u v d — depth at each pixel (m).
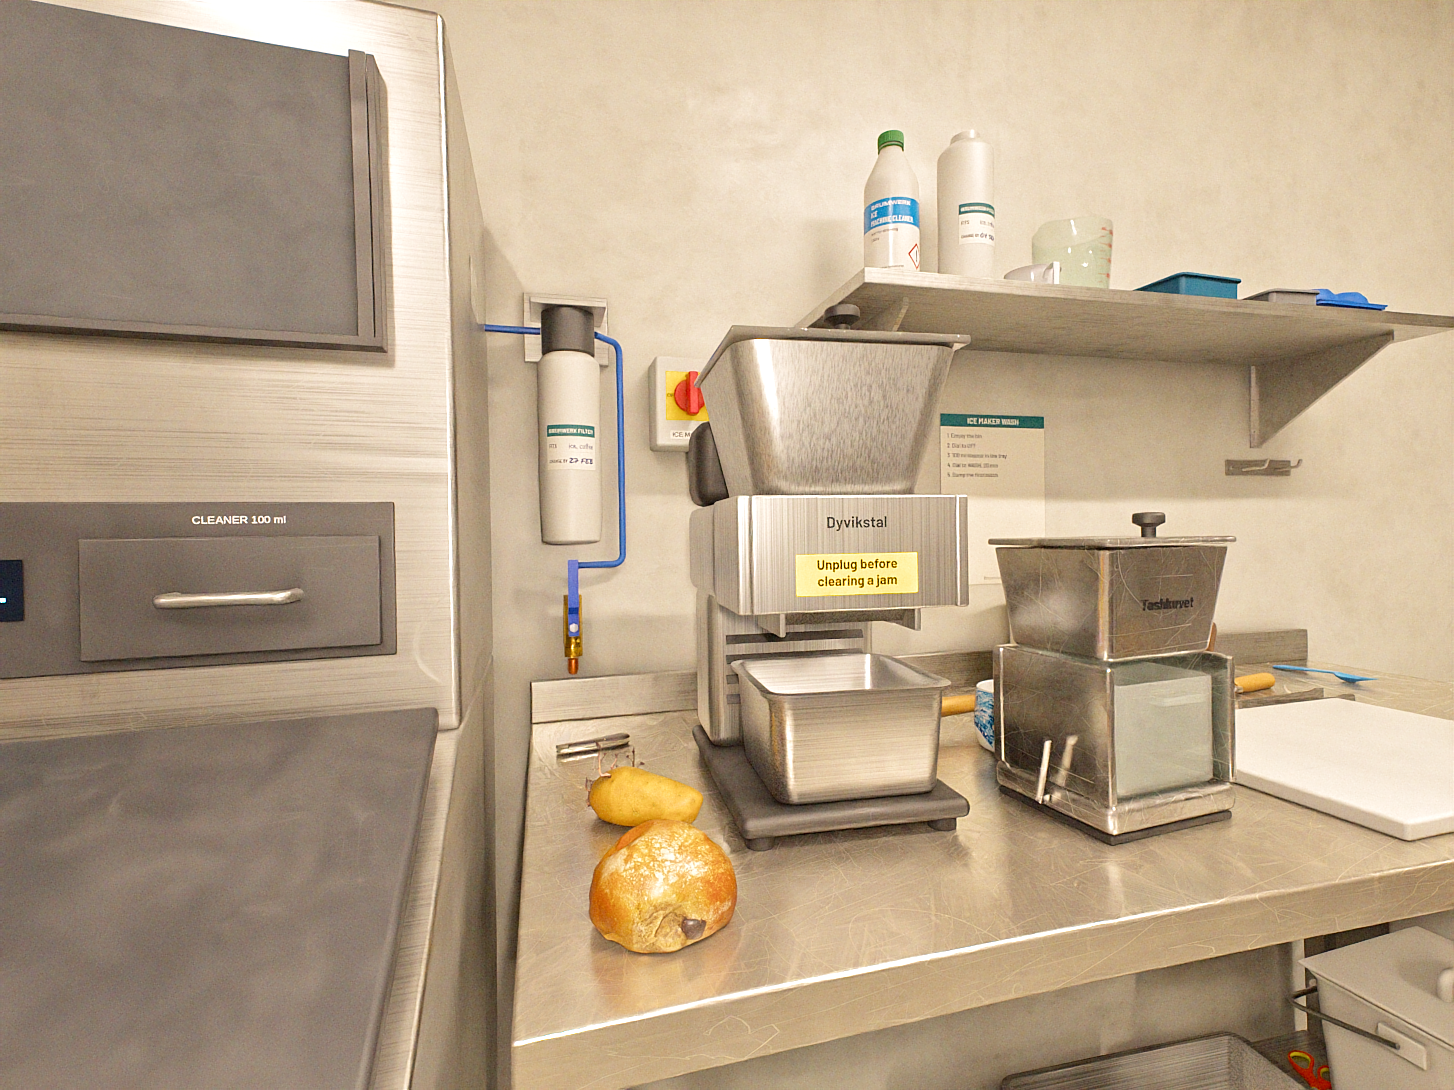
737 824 0.585
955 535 0.606
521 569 1.001
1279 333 1.139
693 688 1.043
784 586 0.574
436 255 0.594
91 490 0.531
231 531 0.551
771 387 0.580
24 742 0.497
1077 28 1.254
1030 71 1.229
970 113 1.197
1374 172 1.450
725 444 0.686
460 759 0.587
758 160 1.095
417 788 0.496
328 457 0.572
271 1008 0.365
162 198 0.529
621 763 0.806
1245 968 1.367
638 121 1.044
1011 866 0.550
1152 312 1.010
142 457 0.539
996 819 0.637
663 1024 0.391
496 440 0.991
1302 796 0.663
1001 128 1.214
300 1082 0.339
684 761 0.809
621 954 0.443
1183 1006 1.327
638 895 0.442
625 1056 0.385
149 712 0.541
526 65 1.001
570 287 1.018
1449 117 1.504
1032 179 1.231
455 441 0.601
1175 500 1.320
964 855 0.568
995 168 1.211
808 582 0.577
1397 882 0.544
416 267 0.590
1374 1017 0.986
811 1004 0.415
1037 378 1.237
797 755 0.591
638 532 1.046
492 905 0.915
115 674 0.535
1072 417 1.257
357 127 0.558
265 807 0.469
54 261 0.511
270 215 0.547
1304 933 0.519
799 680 0.750
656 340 1.052
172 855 0.433
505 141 0.993
